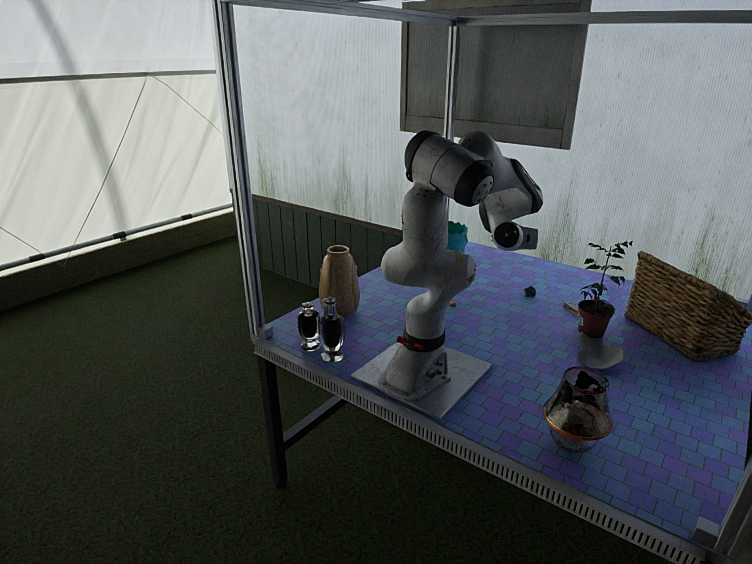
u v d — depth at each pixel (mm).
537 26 2100
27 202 3370
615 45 1965
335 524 1826
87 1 3899
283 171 3477
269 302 3499
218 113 4524
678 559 947
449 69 2243
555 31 2062
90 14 3864
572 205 2298
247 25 3220
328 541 1759
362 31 2689
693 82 1842
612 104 2047
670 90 1899
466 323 1753
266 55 3204
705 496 1045
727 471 1109
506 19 2022
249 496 1941
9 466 2053
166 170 4150
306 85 3075
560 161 2264
